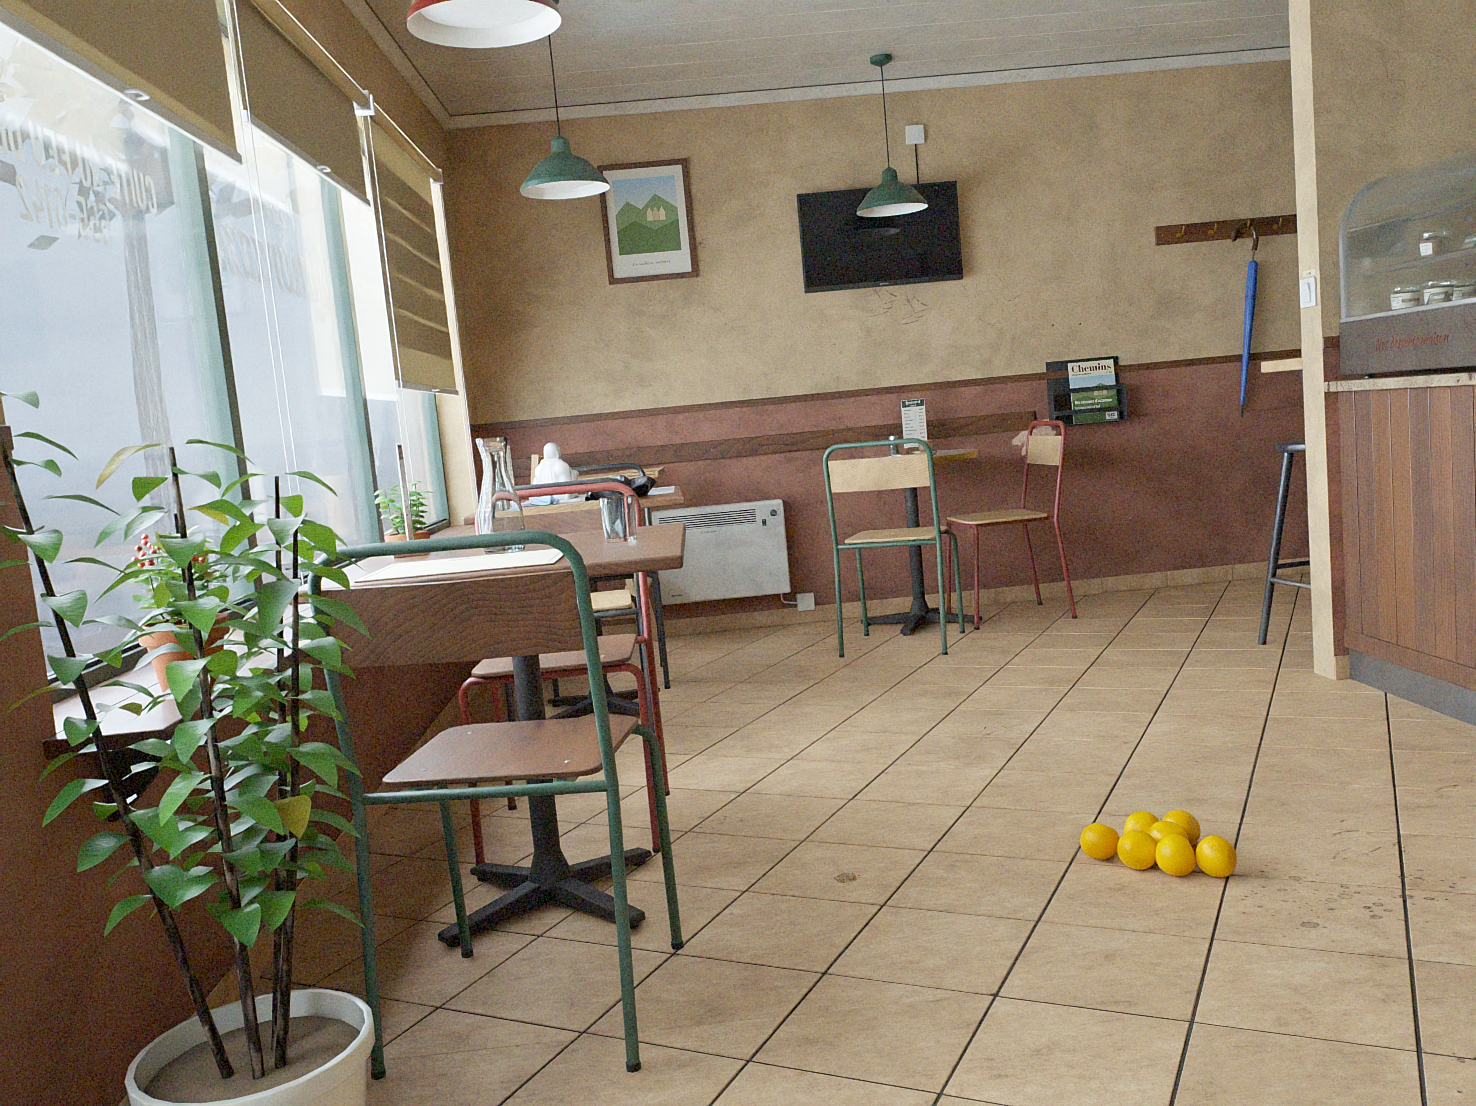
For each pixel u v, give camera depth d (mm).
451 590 1812
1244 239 5652
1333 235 3667
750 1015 2025
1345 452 3707
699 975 2189
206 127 2576
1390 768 2951
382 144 4276
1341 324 3640
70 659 1349
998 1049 1849
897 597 5757
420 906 2641
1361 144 3642
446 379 5016
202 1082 1501
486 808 3302
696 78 5168
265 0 2959
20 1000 1558
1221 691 3811
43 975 1615
